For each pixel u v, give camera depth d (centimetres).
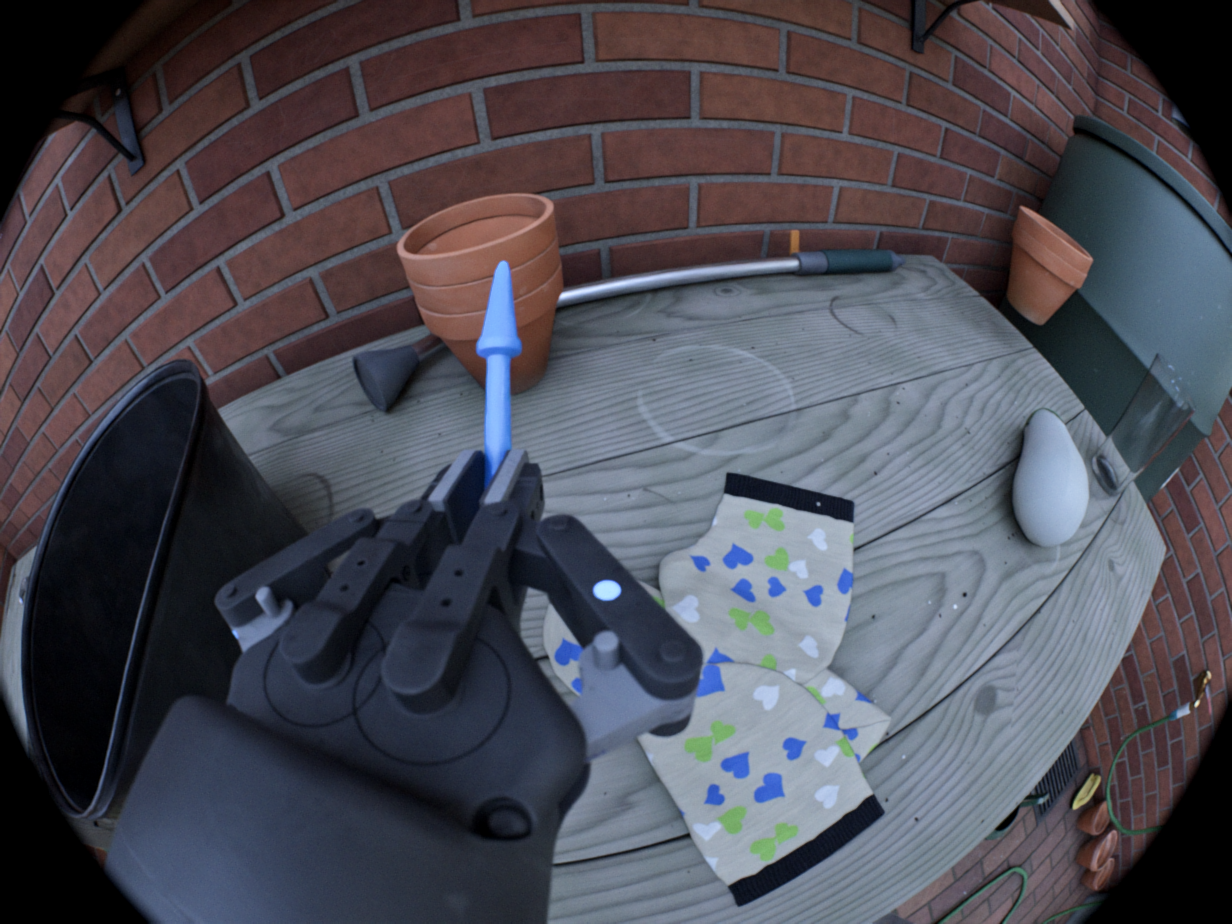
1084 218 25.6
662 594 22.5
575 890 13.4
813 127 36.4
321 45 17.1
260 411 36.4
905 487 26.8
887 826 13.5
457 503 13.2
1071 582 19.4
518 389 33.7
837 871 12.4
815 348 36.4
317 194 28.9
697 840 14.7
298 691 5.9
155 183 16.7
